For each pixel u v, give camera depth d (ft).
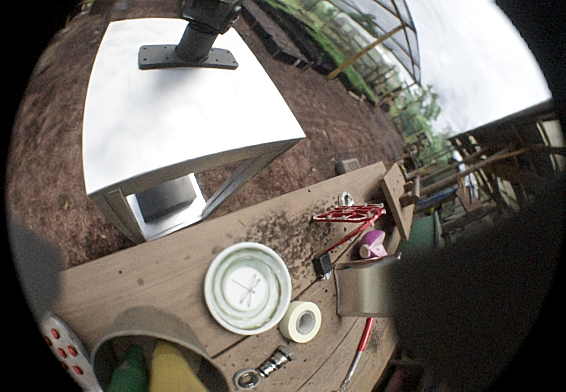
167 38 0.674
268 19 8.369
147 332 0.182
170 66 0.648
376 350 0.906
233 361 0.422
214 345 0.417
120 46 0.435
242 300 0.524
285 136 1.035
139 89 0.518
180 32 0.757
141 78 0.530
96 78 0.350
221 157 0.798
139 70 0.525
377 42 7.322
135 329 0.178
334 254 0.944
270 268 0.626
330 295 0.820
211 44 0.690
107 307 0.251
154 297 0.374
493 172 6.645
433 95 61.100
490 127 5.389
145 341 0.277
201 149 0.662
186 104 0.670
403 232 1.271
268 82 1.151
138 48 0.524
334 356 0.677
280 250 0.731
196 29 0.556
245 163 1.475
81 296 0.196
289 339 0.589
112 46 0.394
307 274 0.778
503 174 5.289
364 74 26.340
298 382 0.502
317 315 0.644
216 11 0.436
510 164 5.160
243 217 0.681
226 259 0.529
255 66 1.134
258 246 0.588
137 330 0.174
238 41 1.143
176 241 0.489
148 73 0.559
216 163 0.833
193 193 2.215
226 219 0.632
